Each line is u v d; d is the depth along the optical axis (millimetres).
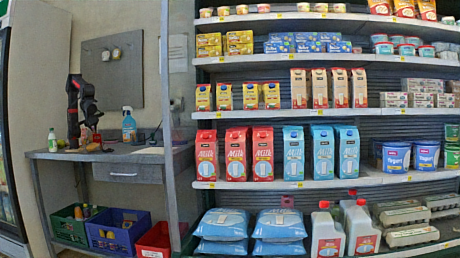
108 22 2022
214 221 1246
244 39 1320
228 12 1380
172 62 1954
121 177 1385
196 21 1377
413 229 1125
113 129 2060
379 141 1375
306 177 1320
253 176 1291
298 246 1158
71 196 2043
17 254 1485
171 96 1983
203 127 1602
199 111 1348
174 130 1974
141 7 1967
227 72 1724
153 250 1460
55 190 1851
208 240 1245
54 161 1870
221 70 1646
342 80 1226
